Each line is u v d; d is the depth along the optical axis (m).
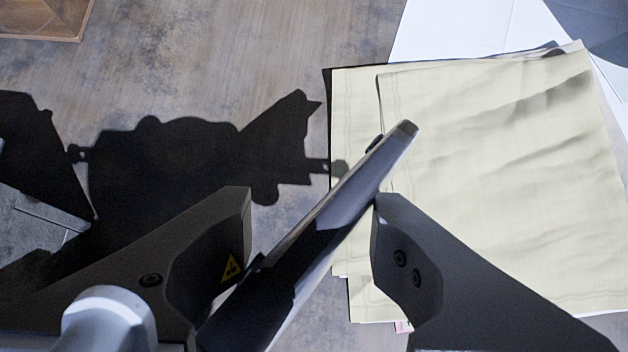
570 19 0.313
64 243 0.244
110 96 0.309
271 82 0.307
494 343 0.088
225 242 0.137
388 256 0.139
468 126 0.272
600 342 0.088
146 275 0.105
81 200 0.286
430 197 0.261
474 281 0.108
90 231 0.279
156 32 0.323
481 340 0.089
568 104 0.271
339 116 0.289
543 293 0.245
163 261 0.111
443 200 0.259
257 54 0.314
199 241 0.125
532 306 0.099
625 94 0.292
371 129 0.282
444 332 0.091
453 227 0.254
